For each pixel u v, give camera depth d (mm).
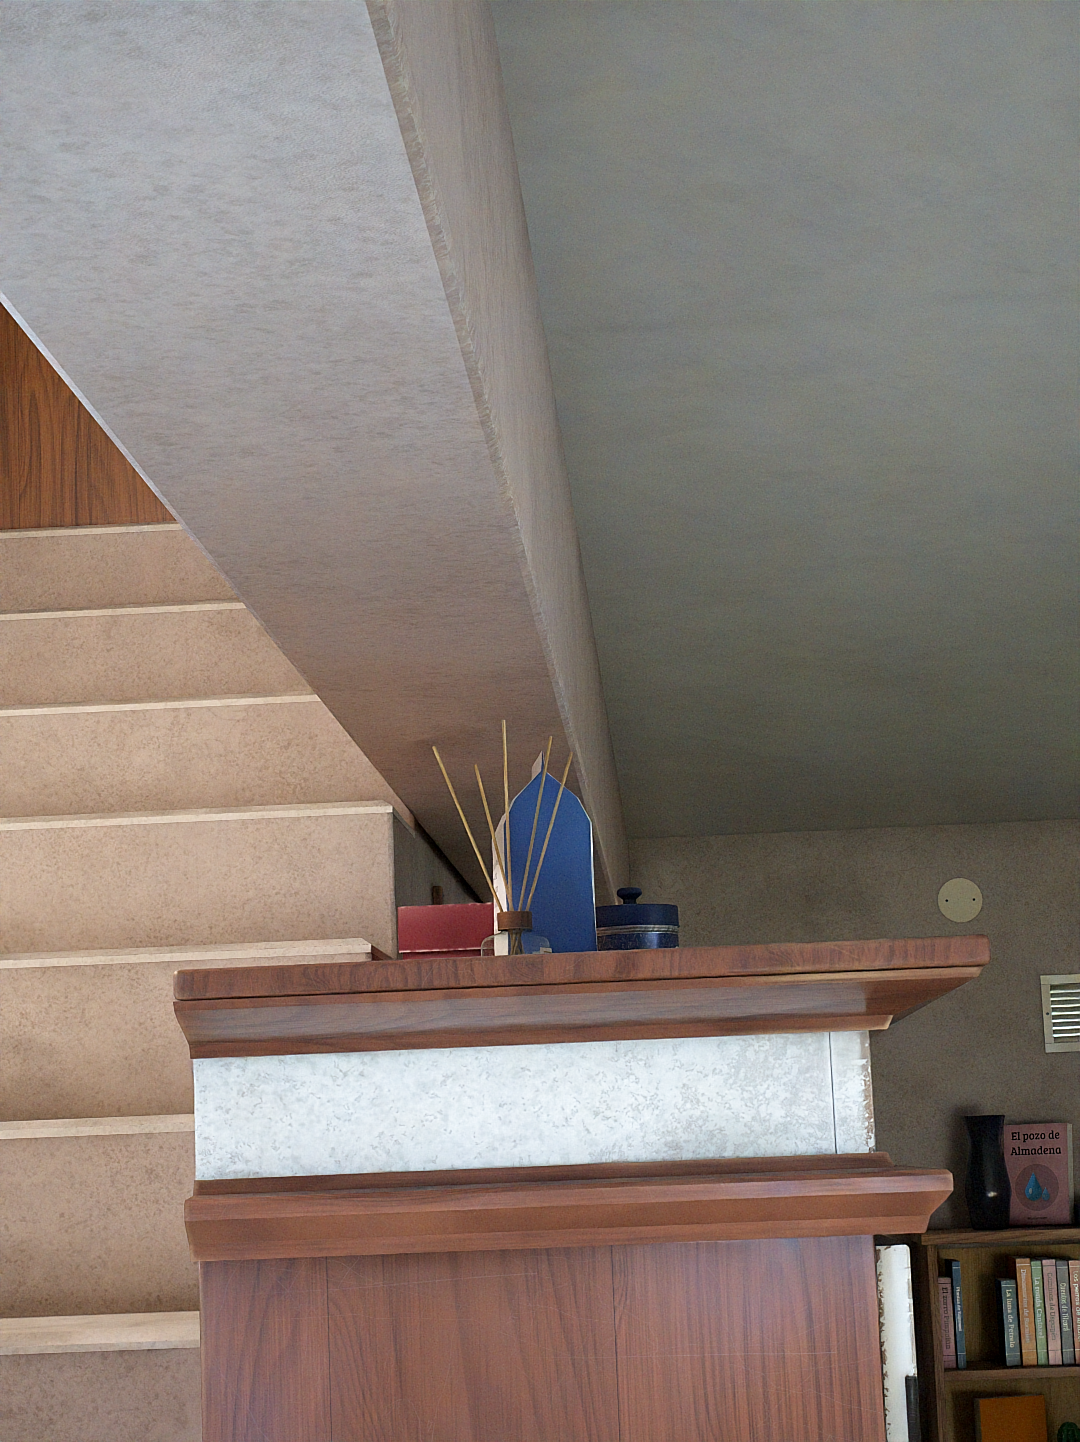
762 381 2429
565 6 1615
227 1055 1600
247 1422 1578
